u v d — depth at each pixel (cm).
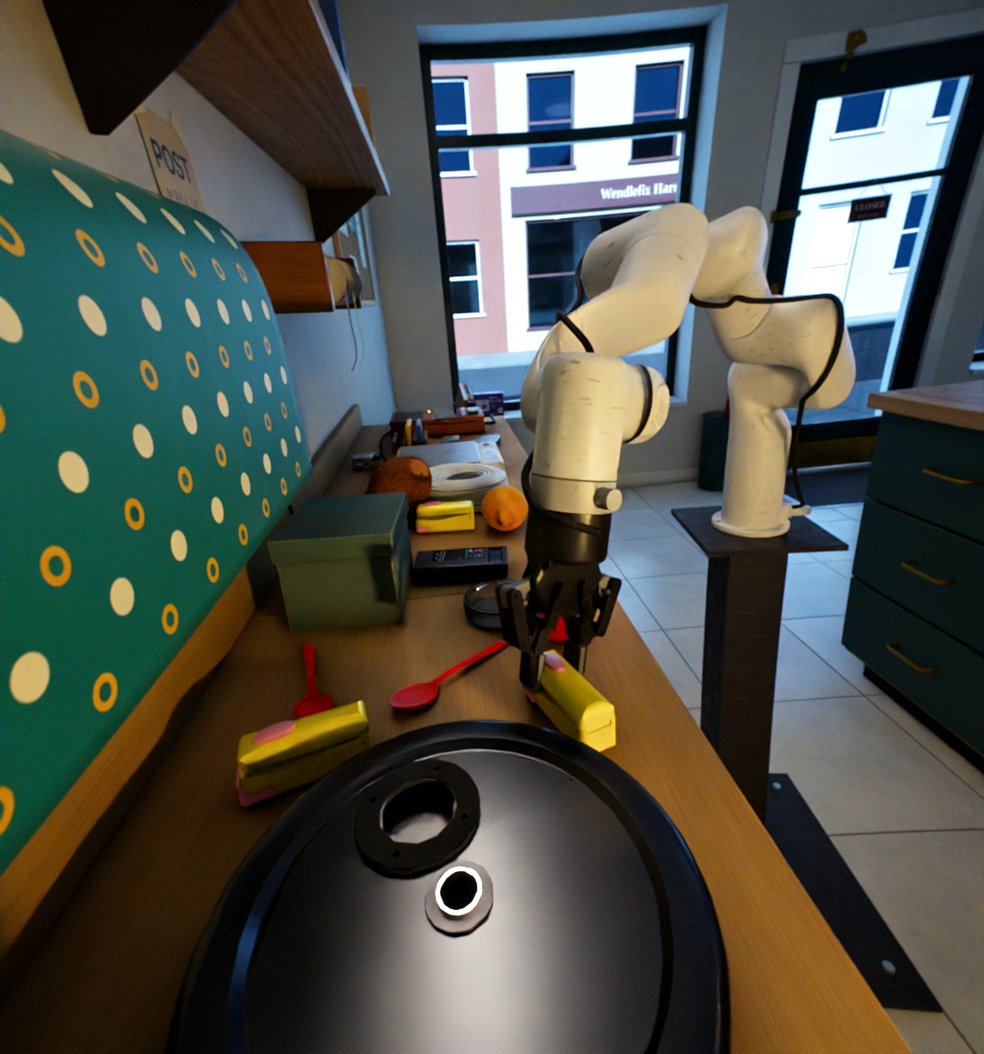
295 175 139.2
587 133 344.6
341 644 67.1
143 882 42.4
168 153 74.1
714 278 76.3
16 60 50.6
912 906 133.0
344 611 69.7
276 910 34.3
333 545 66.3
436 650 64.6
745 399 99.9
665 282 61.2
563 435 47.9
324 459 125.9
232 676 63.1
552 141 343.8
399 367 354.3
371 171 136.7
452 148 339.7
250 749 46.2
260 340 40.5
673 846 35.3
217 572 28.8
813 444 401.2
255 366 38.6
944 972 122.7
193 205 78.7
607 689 56.7
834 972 35.0
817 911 37.8
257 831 44.9
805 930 36.8
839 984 34.5
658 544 305.3
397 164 320.1
